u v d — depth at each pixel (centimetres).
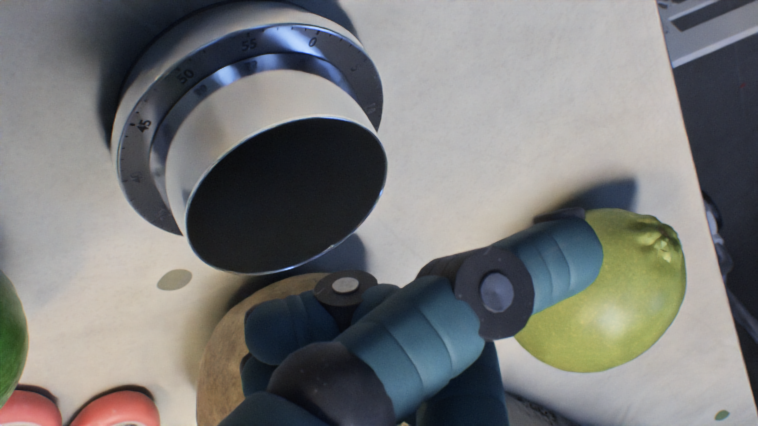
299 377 13.4
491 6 29.2
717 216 202.7
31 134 25.4
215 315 34.1
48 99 24.9
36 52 23.8
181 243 30.7
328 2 26.4
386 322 14.1
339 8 26.8
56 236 28.3
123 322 32.3
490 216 37.1
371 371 13.6
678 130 38.3
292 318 17.7
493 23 29.7
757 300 267.3
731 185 216.2
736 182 216.1
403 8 27.7
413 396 14.0
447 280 14.6
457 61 30.2
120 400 34.1
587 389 52.5
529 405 49.7
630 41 33.2
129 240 29.7
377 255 35.7
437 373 14.1
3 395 24.9
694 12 167.7
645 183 40.1
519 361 46.8
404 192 33.7
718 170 209.2
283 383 13.5
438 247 37.0
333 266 35.0
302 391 13.3
